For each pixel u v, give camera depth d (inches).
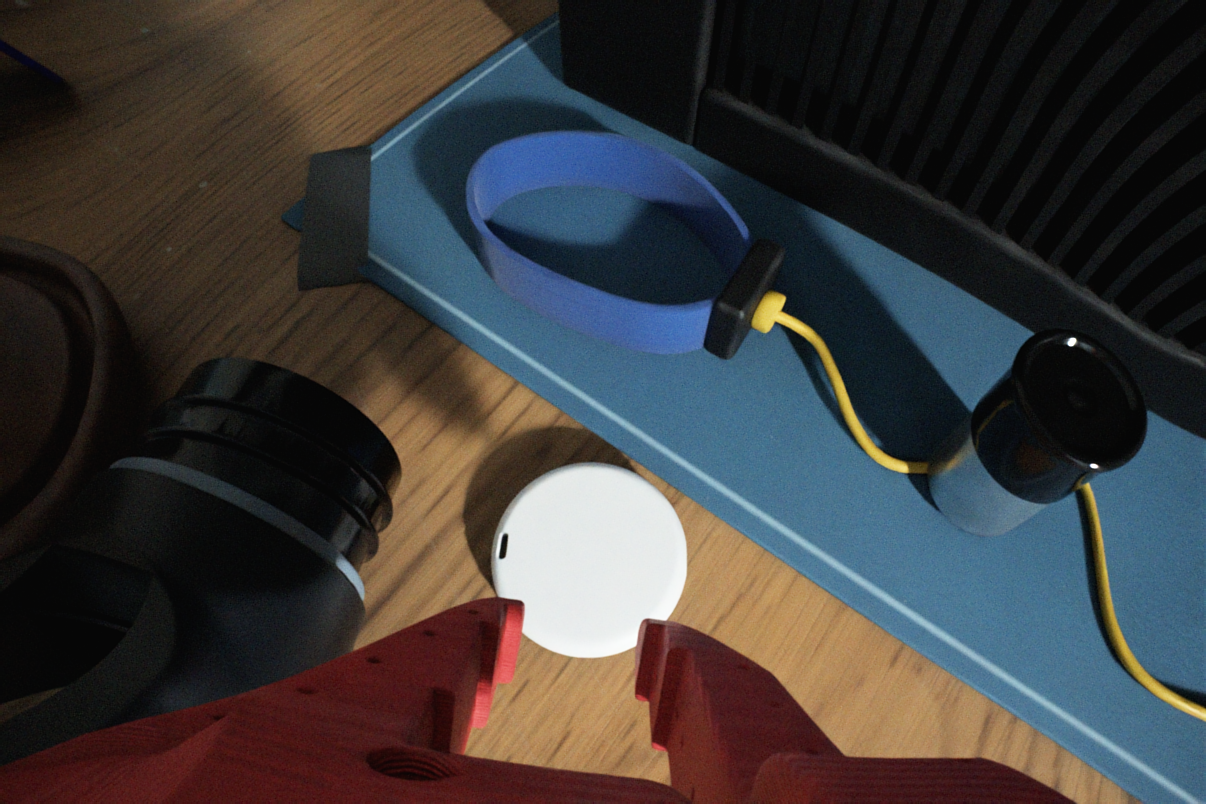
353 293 6.73
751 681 2.94
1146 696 4.82
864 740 4.80
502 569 5.09
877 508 5.60
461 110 7.94
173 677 2.82
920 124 5.90
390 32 8.93
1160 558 5.34
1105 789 4.59
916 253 6.68
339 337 6.48
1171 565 5.31
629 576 5.06
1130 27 4.15
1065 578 5.28
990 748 4.72
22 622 3.27
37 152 7.86
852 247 6.96
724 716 2.54
